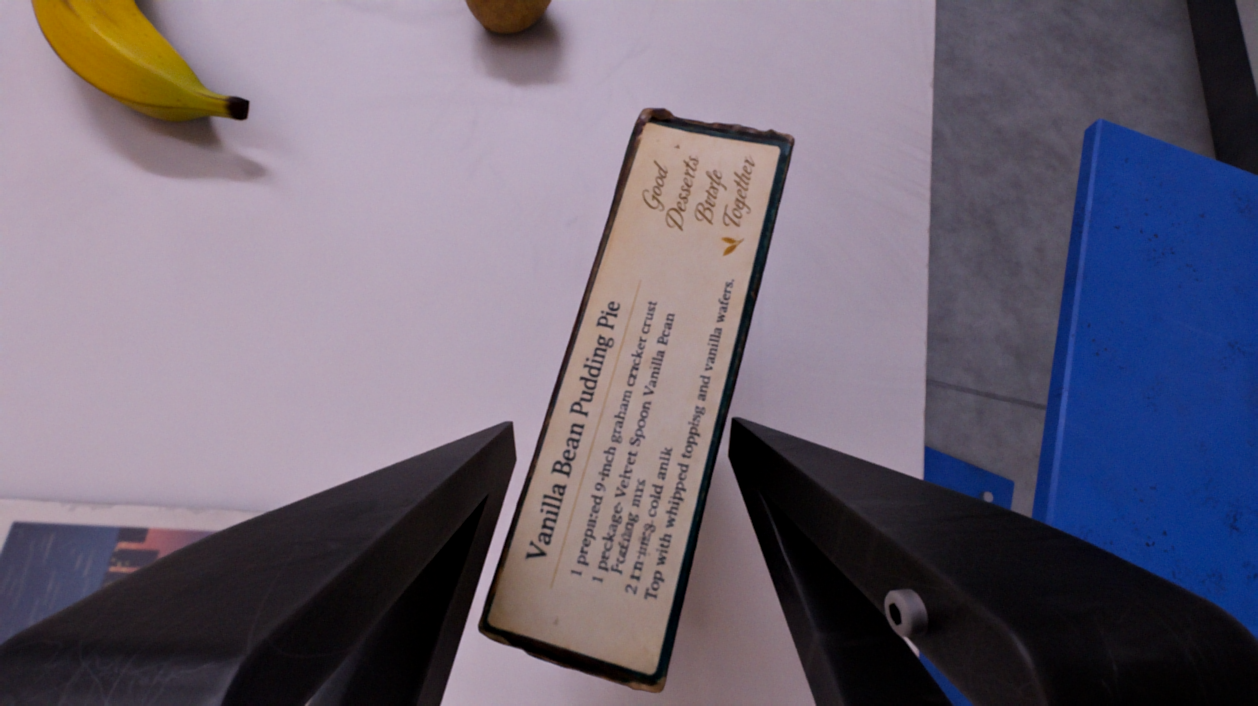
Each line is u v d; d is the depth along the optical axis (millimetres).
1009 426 1048
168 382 232
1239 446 265
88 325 238
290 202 264
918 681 76
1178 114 1351
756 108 306
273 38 295
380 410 236
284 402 234
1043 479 258
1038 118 1310
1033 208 1222
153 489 219
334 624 53
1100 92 1355
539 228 271
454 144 283
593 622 92
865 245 283
